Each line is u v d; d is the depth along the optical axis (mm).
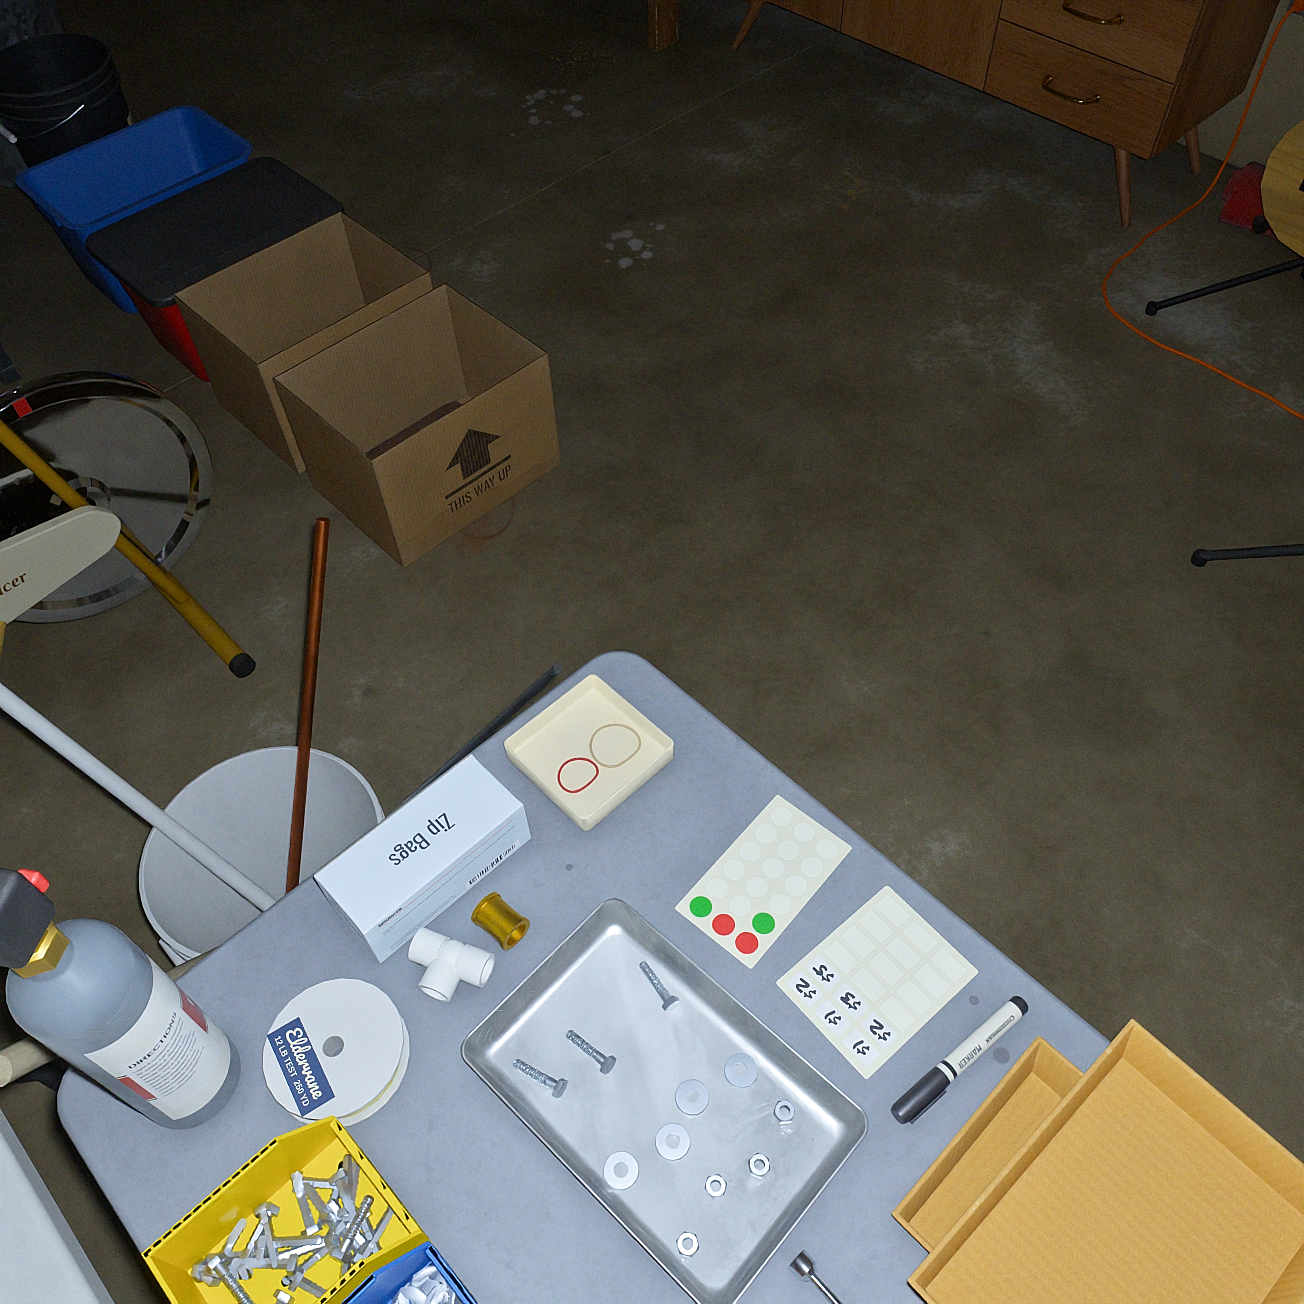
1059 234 2734
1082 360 2454
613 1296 763
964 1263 731
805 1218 789
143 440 1864
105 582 1974
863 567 2116
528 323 2582
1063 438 2310
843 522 2186
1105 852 1755
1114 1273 725
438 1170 814
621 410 2397
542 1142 823
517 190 2913
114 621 2086
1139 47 2424
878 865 948
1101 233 2732
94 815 1842
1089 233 2734
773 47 3334
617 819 980
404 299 2236
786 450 2310
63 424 1748
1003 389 2404
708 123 3086
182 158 2760
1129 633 2008
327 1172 811
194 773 1885
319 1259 774
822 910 925
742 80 3222
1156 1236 737
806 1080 834
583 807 985
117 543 1882
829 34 3373
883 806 1813
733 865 951
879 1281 764
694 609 2067
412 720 1937
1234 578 2077
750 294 2625
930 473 2260
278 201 2433
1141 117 2508
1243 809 1793
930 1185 778
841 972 893
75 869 1784
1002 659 1981
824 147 2997
